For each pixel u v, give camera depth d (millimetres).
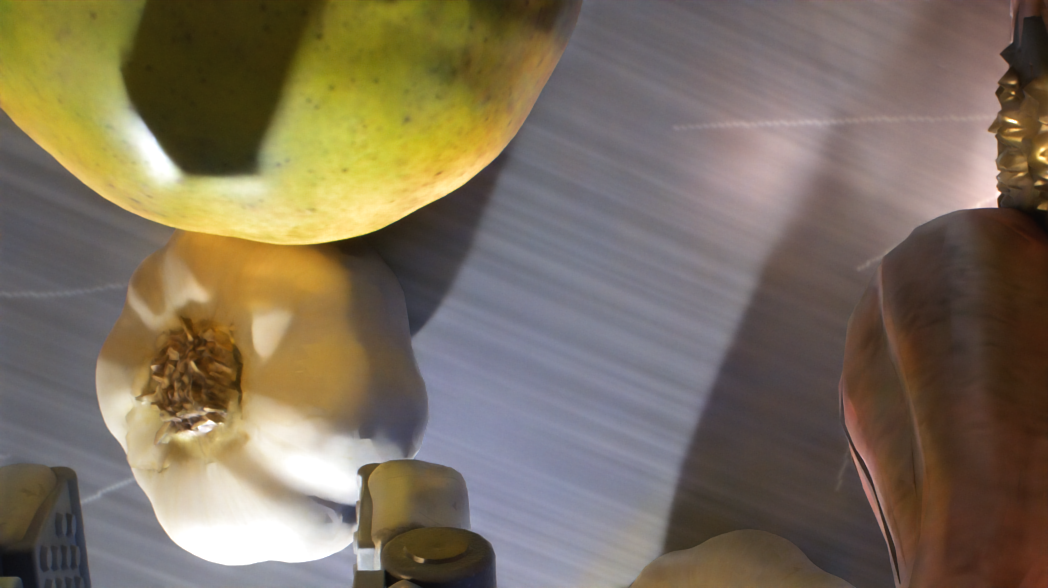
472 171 297
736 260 346
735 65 337
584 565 360
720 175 342
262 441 310
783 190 343
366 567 266
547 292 346
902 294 235
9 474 275
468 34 277
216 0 267
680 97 338
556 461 354
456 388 349
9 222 336
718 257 346
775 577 337
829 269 348
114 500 351
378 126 278
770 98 339
